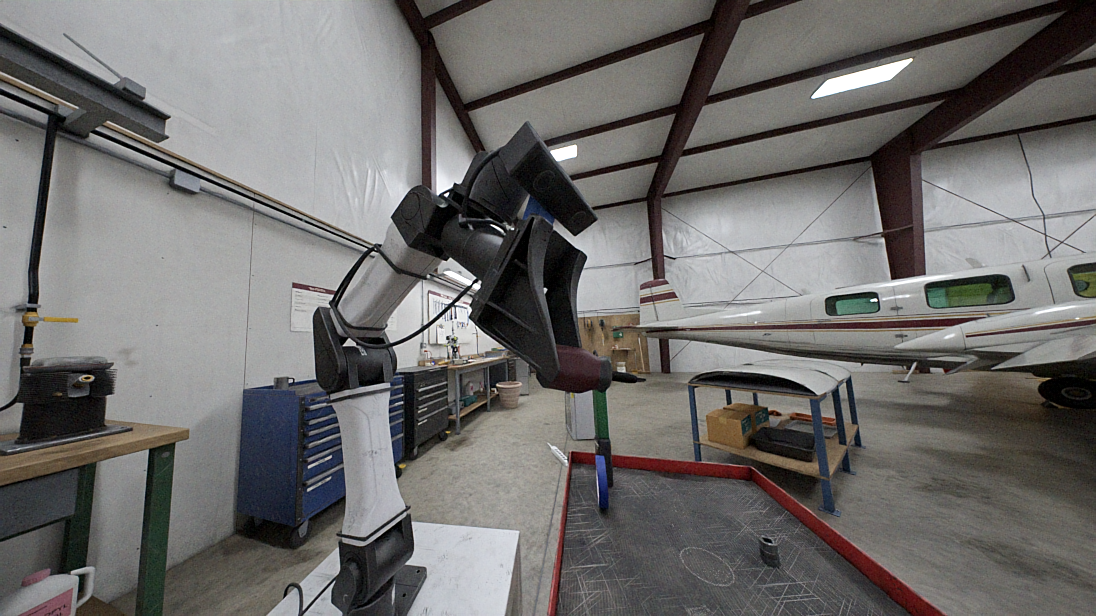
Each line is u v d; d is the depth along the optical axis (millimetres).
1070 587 1120
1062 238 6266
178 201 1497
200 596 1228
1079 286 6082
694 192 8717
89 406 942
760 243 8076
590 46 4755
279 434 1555
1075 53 4330
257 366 1810
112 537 1229
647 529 458
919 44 4702
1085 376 3476
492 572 423
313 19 2646
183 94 1720
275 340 1925
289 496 1495
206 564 1414
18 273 1060
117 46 1481
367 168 3218
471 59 4919
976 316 3044
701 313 6009
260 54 2173
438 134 4994
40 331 1095
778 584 349
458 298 265
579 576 371
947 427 2955
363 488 321
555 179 195
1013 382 5124
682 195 8821
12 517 700
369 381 374
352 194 2977
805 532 437
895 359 3577
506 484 2103
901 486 1882
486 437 3178
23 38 818
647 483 602
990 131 6639
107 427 1004
